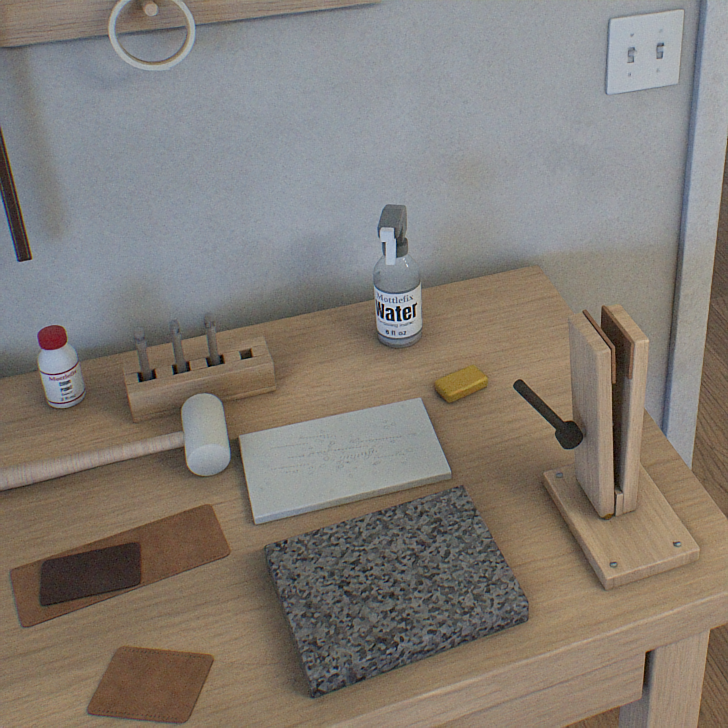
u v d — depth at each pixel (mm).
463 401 1468
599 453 1223
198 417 1355
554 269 1804
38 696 1087
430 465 1350
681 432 2082
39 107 1371
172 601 1186
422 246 1684
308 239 1602
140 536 1257
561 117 1675
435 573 1190
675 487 1349
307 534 1229
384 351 1550
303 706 1087
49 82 1362
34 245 1449
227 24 1414
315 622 1133
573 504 1296
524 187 1707
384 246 1495
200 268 1557
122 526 1271
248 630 1159
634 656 1274
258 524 1280
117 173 1448
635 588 1220
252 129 1492
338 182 1579
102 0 1324
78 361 1429
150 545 1247
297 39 1459
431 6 1511
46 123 1383
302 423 1405
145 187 1471
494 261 1749
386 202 1624
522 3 1562
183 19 1371
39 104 1369
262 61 1454
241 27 1423
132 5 1340
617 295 1882
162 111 1433
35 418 1415
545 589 1215
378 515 1256
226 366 1441
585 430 1245
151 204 1485
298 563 1195
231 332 1575
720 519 1308
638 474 1264
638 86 1696
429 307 1639
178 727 1065
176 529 1267
